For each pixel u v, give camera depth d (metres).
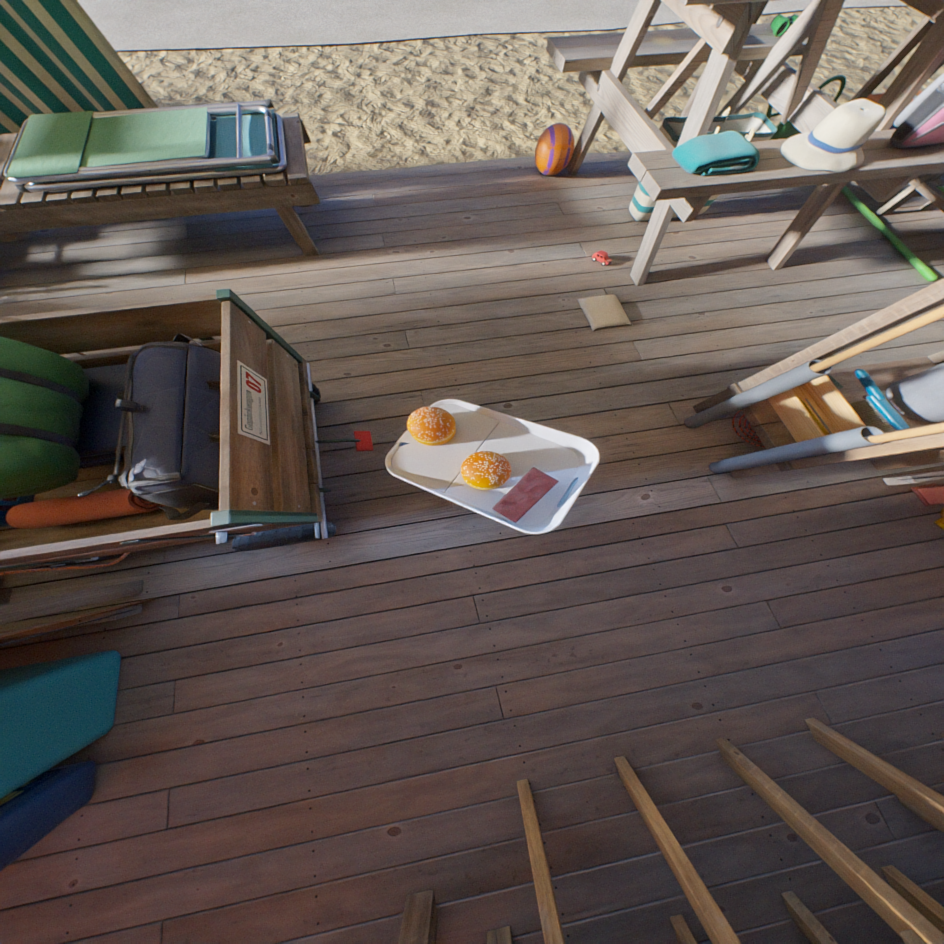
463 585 0.923
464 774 0.772
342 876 0.708
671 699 0.830
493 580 0.928
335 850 0.723
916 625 0.898
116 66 1.069
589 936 0.679
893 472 1.059
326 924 0.682
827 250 1.431
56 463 0.521
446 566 0.941
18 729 0.644
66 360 0.581
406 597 0.910
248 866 0.712
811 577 0.940
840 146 0.880
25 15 0.935
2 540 0.645
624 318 1.245
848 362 1.215
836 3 0.918
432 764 0.779
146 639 0.867
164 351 0.552
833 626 0.895
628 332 1.256
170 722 0.803
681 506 1.011
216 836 0.729
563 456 0.546
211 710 0.812
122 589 0.859
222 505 0.440
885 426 0.863
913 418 0.905
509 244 1.426
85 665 0.776
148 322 0.601
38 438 0.511
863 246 1.443
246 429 0.517
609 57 1.147
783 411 0.891
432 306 1.293
